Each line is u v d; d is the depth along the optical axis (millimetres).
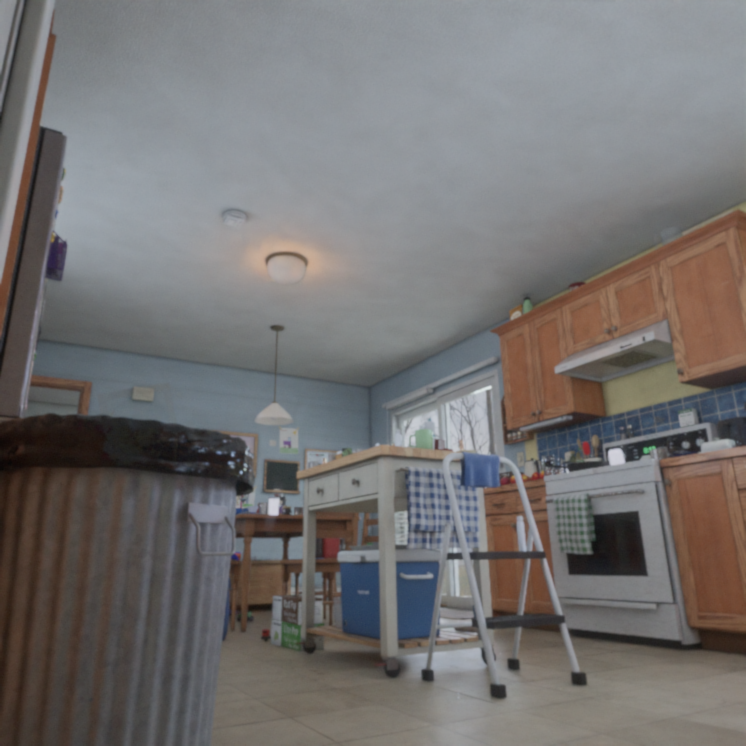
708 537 2886
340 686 2185
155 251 4030
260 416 4994
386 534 2464
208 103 2739
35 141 1907
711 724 1620
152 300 4779
